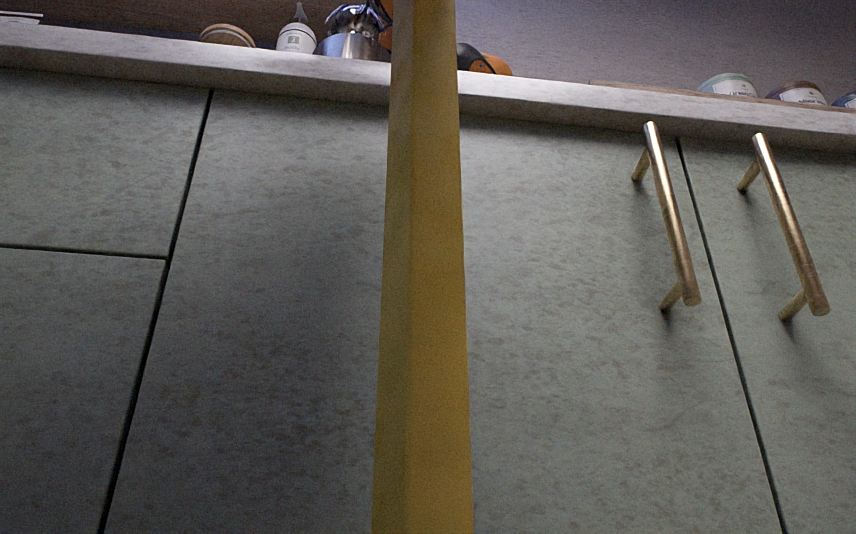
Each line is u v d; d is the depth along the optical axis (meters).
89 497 0.403
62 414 0.428
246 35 1.279
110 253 0.497
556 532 0.427
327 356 0.473
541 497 0.438
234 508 0.410
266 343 0.472
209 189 0.538
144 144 0.554
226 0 1.405
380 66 0.611
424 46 0.459
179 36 1.472
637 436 0.470
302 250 0.518
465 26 1.618
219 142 0.565
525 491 0.439
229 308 0.483
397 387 0.329
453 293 0.362
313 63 0.602
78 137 0.549
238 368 0.459
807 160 0.648
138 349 0.458
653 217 0.583
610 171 0.606
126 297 0.477
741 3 1.825
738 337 0.526
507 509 0.431
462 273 0.373
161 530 0.399
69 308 0.467
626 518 0.438
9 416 0.423
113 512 0.400
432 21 0.478
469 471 0.313
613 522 0.436
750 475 0.465
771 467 0.471
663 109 0.630
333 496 0.422
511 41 1.610
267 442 0.435
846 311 0.554
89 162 0.537
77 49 0.574
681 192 0.603
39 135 0.545
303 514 0.414
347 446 0.440
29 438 0.417
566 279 0.535
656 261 0.557
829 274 0.573
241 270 0.501
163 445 0.425
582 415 0.473
